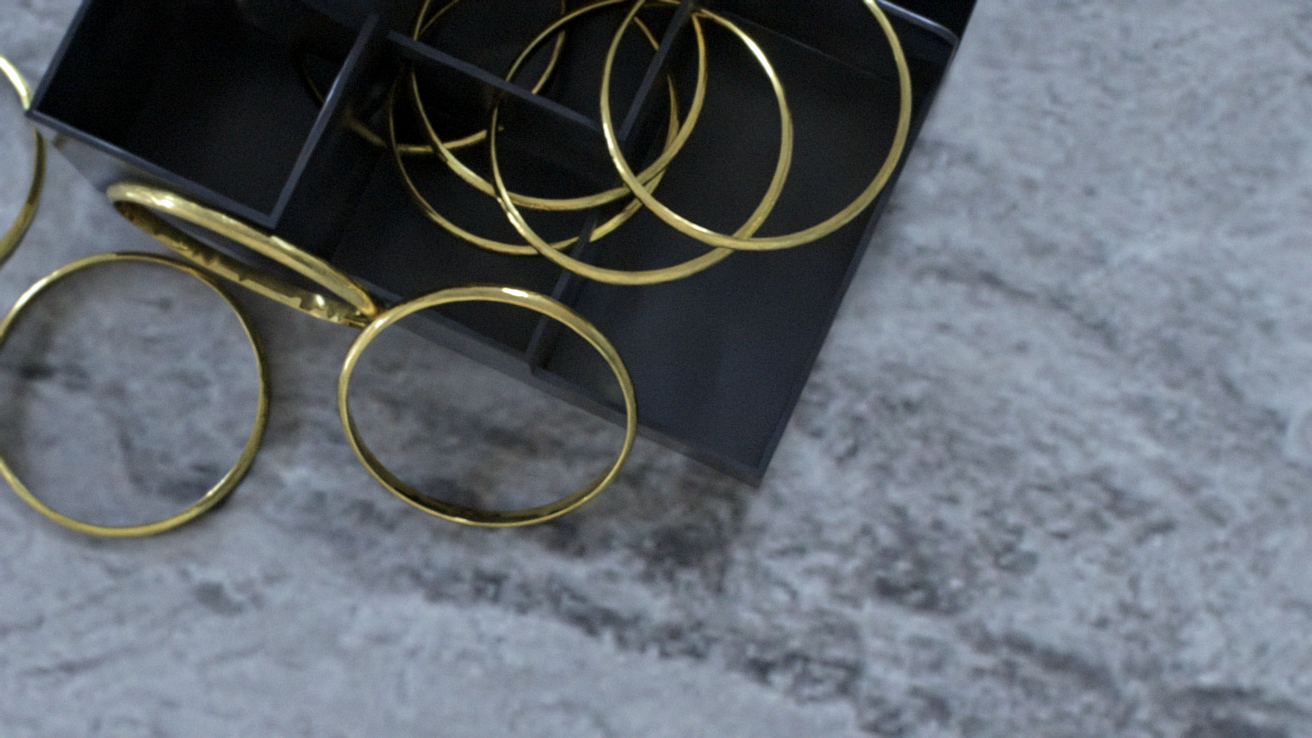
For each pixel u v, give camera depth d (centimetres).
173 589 59.8
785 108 56.3
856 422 60.4
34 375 60.6
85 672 59.5
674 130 58.2
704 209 60.9
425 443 60.3
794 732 59.3
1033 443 60.4
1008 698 59.4
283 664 59.5
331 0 55.2
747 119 61.2
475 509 60.0
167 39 60.9
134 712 59.3
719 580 59.8
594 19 61.6
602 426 60.4
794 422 60.4
